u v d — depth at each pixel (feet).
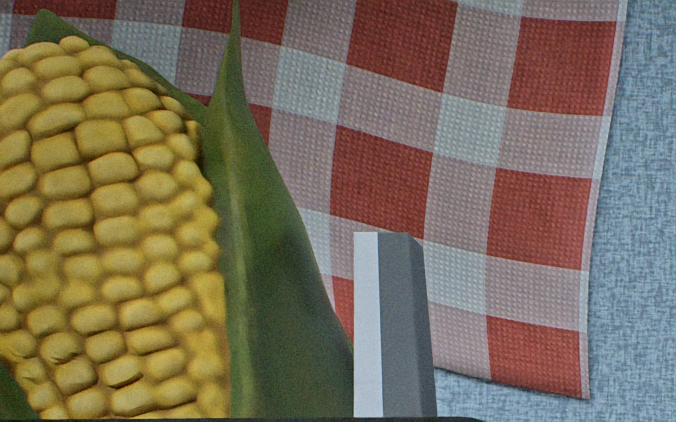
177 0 1.118
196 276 0.641
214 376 0.634
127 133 0.651
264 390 0.637
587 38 1.118
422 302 0.625
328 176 1.116
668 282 1.120
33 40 0.774
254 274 0.650
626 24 1.123
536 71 1.117
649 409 1.118
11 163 0.642
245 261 0.646
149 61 1.118
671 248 1.120
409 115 1.118
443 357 1.112
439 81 1.118
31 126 0.645
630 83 1.123
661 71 1.123
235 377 0.636
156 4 1.118
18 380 0.638
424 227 1.114
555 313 1.112
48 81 0.655
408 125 1.118
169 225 0.642
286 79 1.118
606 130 1.117
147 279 0.633
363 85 1.118
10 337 0.639
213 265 0.647
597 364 1.118
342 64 1.119
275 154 1.116
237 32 0.694
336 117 1.118
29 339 0.635
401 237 0.666
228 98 0.666
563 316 1.112
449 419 0.480
